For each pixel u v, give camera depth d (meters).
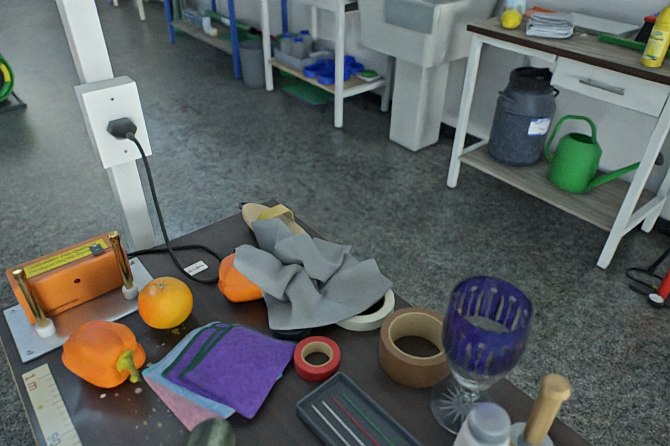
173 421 0.589
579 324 1.875
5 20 5.341
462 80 2.929
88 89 0.696
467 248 2.240
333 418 0.591
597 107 2.376
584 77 1.891
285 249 0.756
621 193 2.258
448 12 2.338
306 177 2.733
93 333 0.601
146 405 0.606
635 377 1.682
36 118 3.318
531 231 2.351
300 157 2.919
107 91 0.702
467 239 2.295
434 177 2.749
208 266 0.816
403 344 0.688
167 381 0.617
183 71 4.099
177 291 0.679
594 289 2.032
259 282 0.701
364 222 2.394
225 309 0.738
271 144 3.050
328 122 3.320
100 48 0.704
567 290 2.025
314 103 3.515
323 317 0.689
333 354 0.649
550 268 2.135
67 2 0.652
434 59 2.468
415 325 0.688
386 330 0.649
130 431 0.578
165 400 0.606
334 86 3.198
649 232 2.349
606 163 2.442
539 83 2.225
